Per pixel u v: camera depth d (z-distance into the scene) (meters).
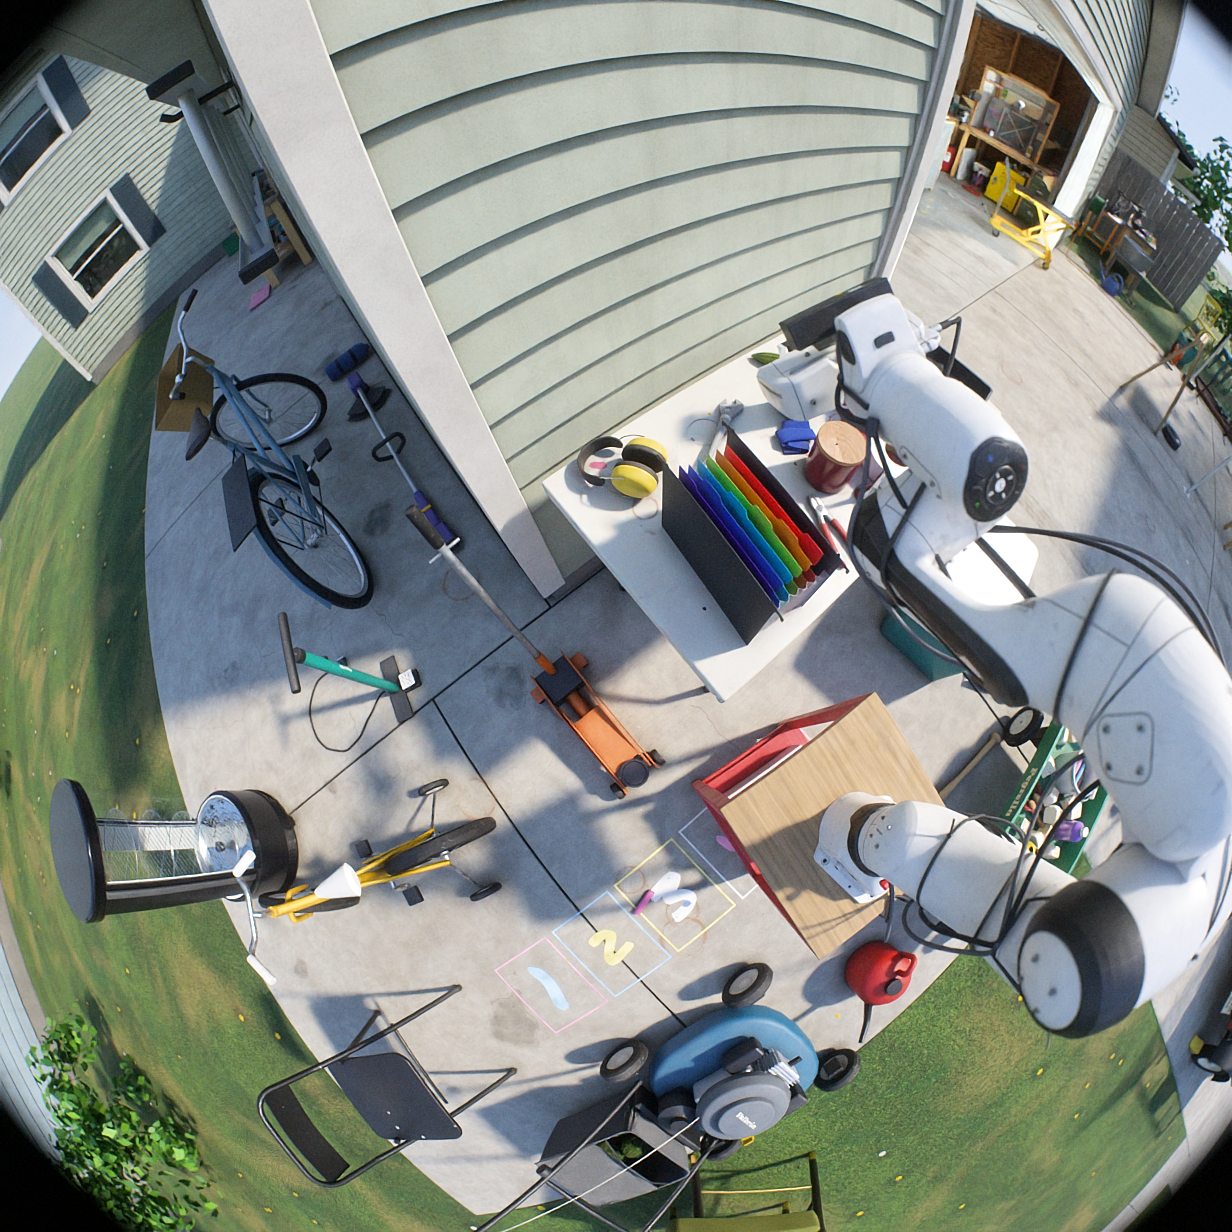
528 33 0.270
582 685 1.498
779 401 0.434
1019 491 0.259
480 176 0.430
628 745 1.377
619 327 0.833
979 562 1.227
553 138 0.426
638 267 0.729
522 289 0.623
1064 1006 0.095
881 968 0.997
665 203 0.631
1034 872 0.250
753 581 0.646
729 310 0.993
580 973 1.209
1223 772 0.074
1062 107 1.439
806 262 1.003
